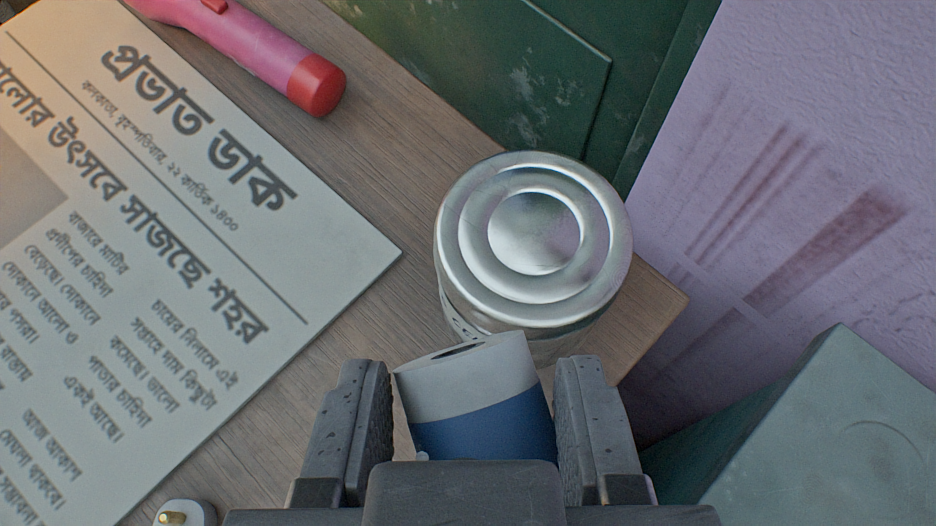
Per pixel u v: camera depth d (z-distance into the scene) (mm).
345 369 175
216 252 426
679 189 488
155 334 405
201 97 473
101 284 418
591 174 351
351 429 156
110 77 480
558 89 733
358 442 153
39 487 371
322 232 432
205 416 386
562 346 365
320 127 470
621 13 594
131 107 470
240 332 406
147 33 495
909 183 344
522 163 354
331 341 409
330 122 471
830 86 338
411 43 908
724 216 472
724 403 681
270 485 377
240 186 445
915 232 362
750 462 362
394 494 105
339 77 452
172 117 466
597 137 754
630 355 406
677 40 514
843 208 387
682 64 527
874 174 356
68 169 450
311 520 128
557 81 724
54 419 385
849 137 351
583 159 807
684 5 538
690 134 439
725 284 530
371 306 418
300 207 439
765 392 484
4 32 495
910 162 335
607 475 140
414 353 406
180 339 404
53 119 466
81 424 384
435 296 421
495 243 335
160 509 352
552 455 183
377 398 168
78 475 373
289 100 460
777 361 553
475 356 176
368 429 158
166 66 483
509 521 100
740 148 414
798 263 449
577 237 337
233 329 406
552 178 350
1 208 439
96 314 410
